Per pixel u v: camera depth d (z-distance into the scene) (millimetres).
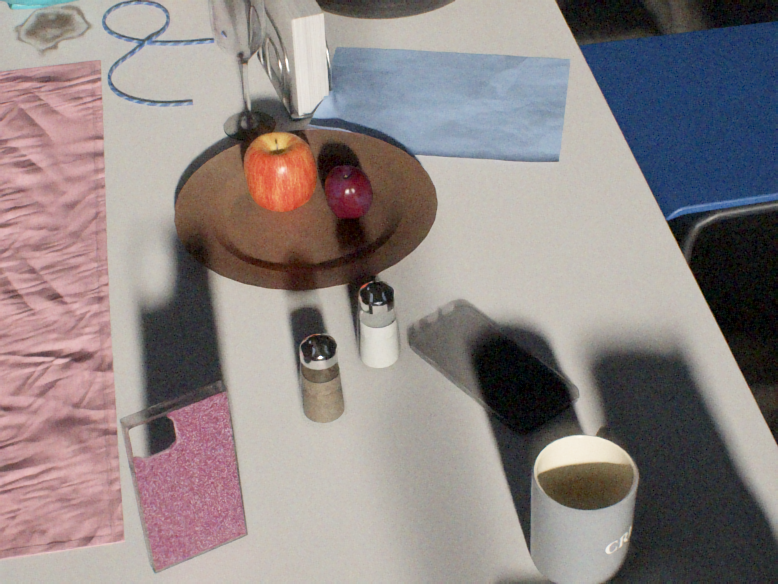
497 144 1663
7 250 1553
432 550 1238
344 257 1522
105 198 1614
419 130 1689
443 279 1495
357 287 1491
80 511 1281
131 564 1237
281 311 1468
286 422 1354
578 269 1500
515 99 1729
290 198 1560
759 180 2079
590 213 1567
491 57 1798
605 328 1433
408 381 1388
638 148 2143
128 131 1710
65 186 1633
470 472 1301
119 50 1842
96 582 1224
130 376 1406
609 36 3226
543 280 1489
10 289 1506
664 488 1279
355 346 1426
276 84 1764
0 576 1232
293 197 1561
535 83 1753
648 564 1218
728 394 1361
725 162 2111
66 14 1913
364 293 1355
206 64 1810
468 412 1356
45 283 1511
